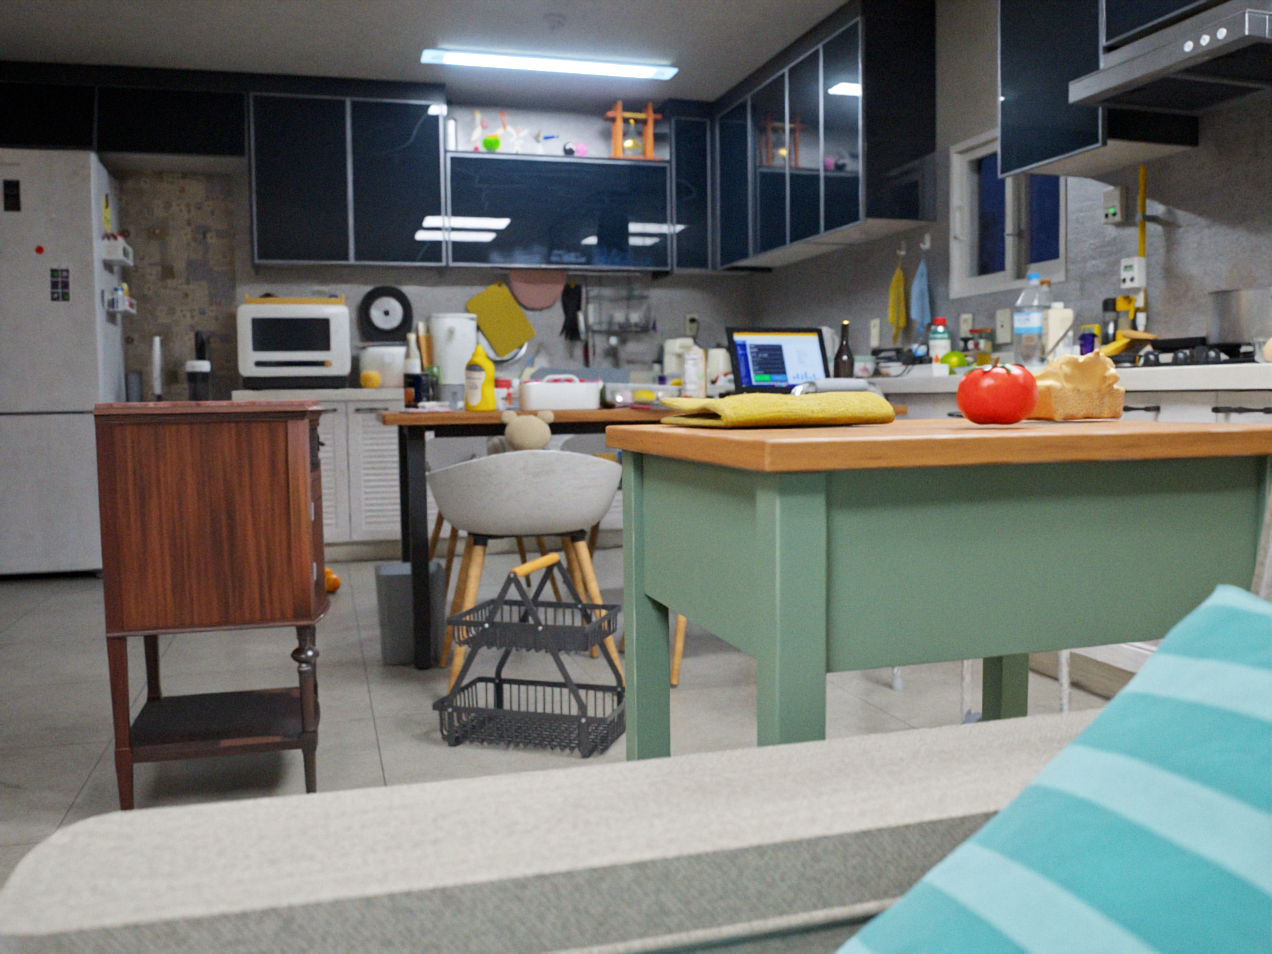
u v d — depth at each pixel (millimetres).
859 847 488
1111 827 369
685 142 5719
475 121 5730
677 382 3788
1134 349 2938
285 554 2002
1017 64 3250
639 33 4648
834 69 4399
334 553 5165
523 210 5498
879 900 488
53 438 4636
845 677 2950
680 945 457
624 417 3114
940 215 4299
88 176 4602
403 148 5307
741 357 3651
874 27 4192
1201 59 2499
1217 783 358
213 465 1956
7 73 4782
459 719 2396
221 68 5011
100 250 4745
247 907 415
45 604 4147
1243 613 450
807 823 497
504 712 2359
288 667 3133
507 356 5854
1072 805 394
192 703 2278
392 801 532
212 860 461
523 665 3133
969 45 4063
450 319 5339
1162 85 2950
